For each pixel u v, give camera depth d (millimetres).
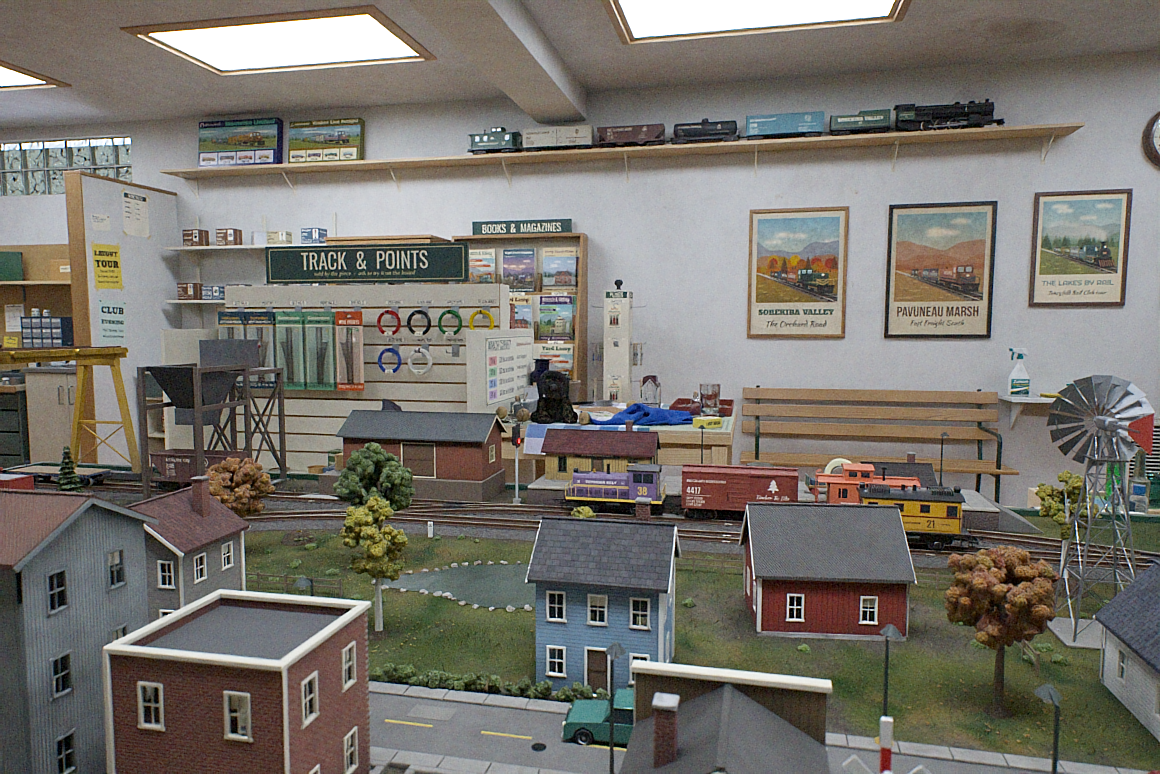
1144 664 699
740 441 4827
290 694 509
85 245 4821
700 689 549
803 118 4430
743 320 4760
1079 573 1108
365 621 605
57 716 580
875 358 4610
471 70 4443
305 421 3313
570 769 621
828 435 4707
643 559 736
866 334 4610
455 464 1552
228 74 4469
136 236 5219
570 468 1533
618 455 1502
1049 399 4207
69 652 587
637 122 4800
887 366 4599
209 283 5566
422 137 5117
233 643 558
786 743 508
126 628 640
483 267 5002
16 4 3576
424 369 3110
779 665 814
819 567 880
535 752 645
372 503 863
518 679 740
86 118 5536
